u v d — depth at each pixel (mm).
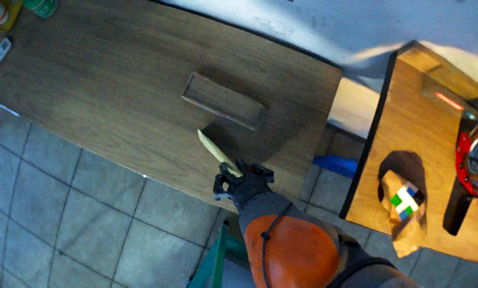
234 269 1178
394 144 543
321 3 520
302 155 741
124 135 741
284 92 748
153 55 750
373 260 323
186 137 741
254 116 698
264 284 391
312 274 361
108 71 748
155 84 747
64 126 741
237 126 743
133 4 757
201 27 754
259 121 698
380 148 542
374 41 567
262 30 745
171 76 748
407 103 546
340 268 430
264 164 739
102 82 747
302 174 739
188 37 753
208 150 740
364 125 1222
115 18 755
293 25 654
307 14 582
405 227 494
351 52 662
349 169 1397
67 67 748
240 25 763
